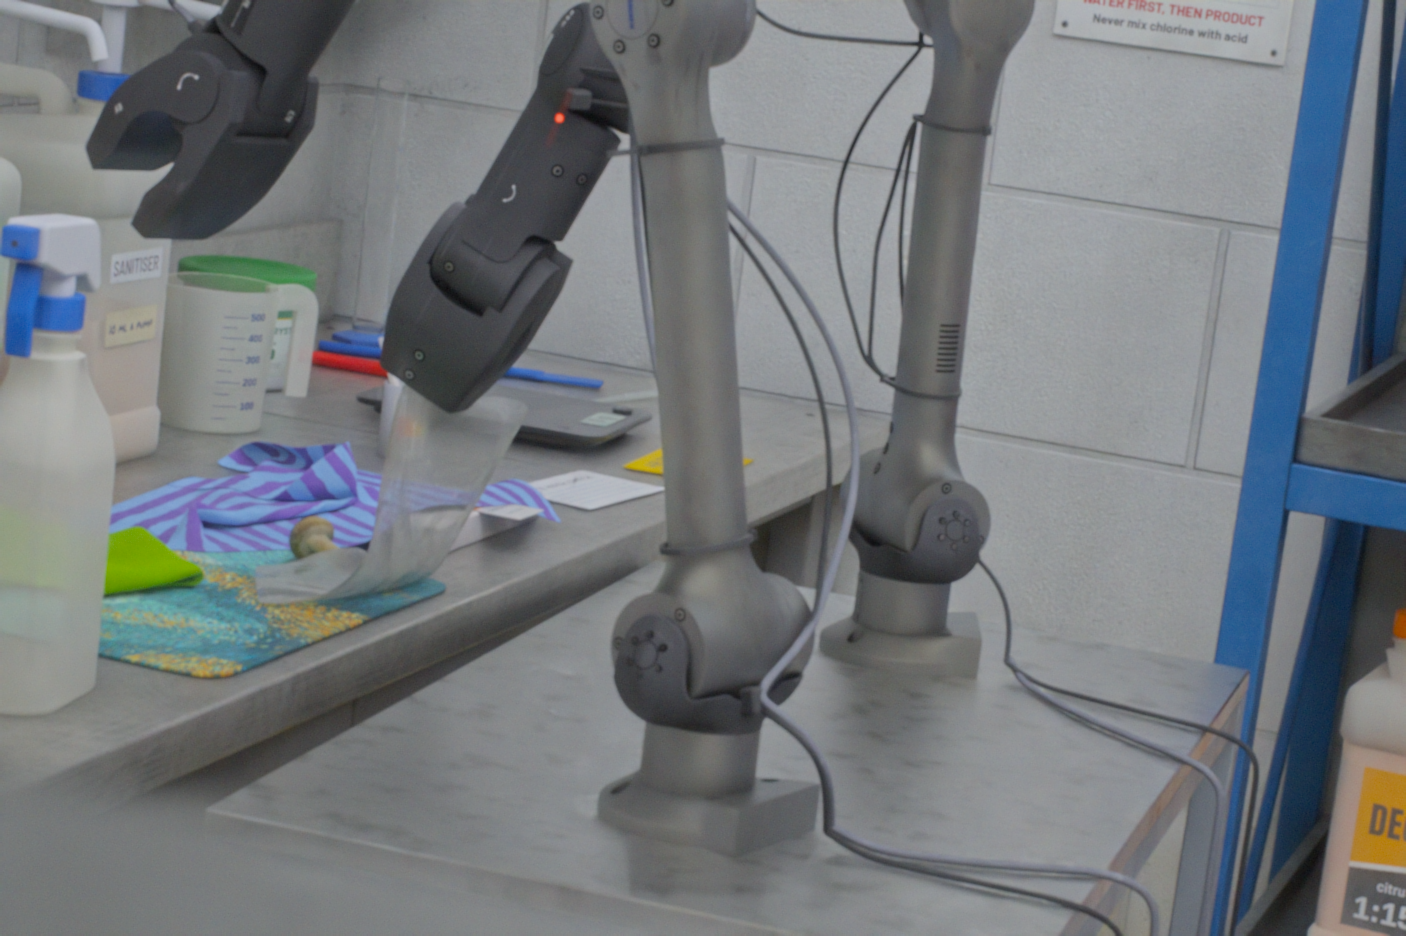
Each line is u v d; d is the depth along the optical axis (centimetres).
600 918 19.5
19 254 181.9
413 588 228.0
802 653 193.1
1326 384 305.8
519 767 199.6
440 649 224.8
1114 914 319.2
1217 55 304.8
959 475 233.4
